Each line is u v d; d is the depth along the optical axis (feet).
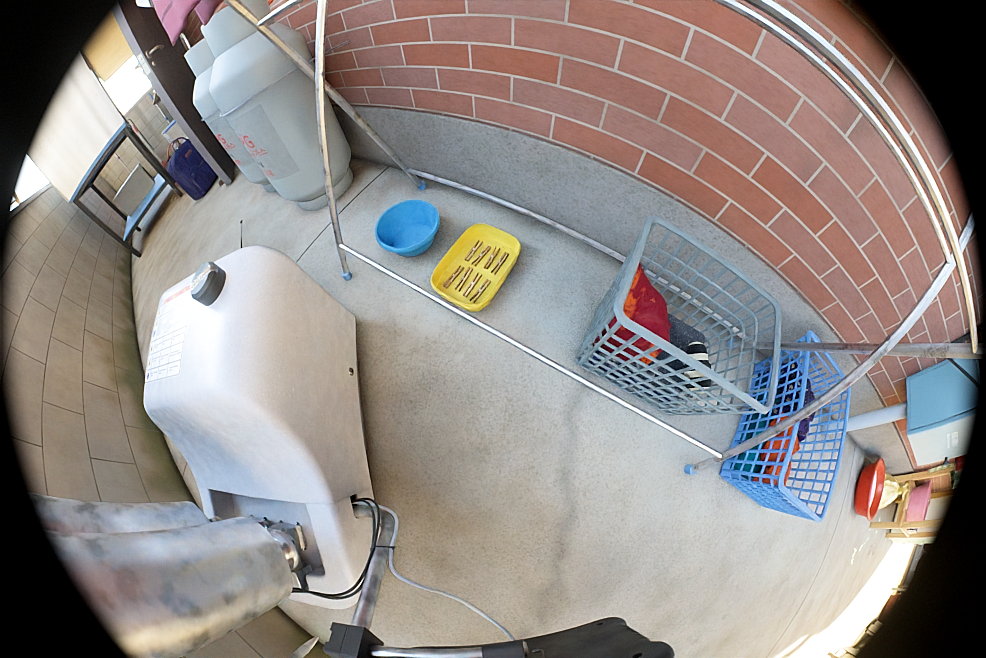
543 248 2.384
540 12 0.866
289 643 0.813
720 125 0.910
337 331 1.740
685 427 1.779
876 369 0.793
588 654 0.395
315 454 1.149
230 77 0.904
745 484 1.309
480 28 1.089
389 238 2.402
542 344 2.069
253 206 2.902
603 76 1.087
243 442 0.994
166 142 4.629
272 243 2.576
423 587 0.877
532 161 1.927
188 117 1.791
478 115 1.790
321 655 0.888
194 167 2.758
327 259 2.427
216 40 0.591
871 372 0.861
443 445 1.818
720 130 0.934
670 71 0.839
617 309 1.100
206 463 1.045
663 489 1.616
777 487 0.935
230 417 0.869
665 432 1.780
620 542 1.491
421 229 2.484
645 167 1.472
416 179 2.526
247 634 0.605
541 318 2.145
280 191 2.256
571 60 1.087
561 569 1.444
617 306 1.105
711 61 0.645
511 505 1.653
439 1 0.947
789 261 1.171
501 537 1.564
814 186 0.700
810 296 1.176
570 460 1.755
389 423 1.876
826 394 0.682
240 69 0.905
